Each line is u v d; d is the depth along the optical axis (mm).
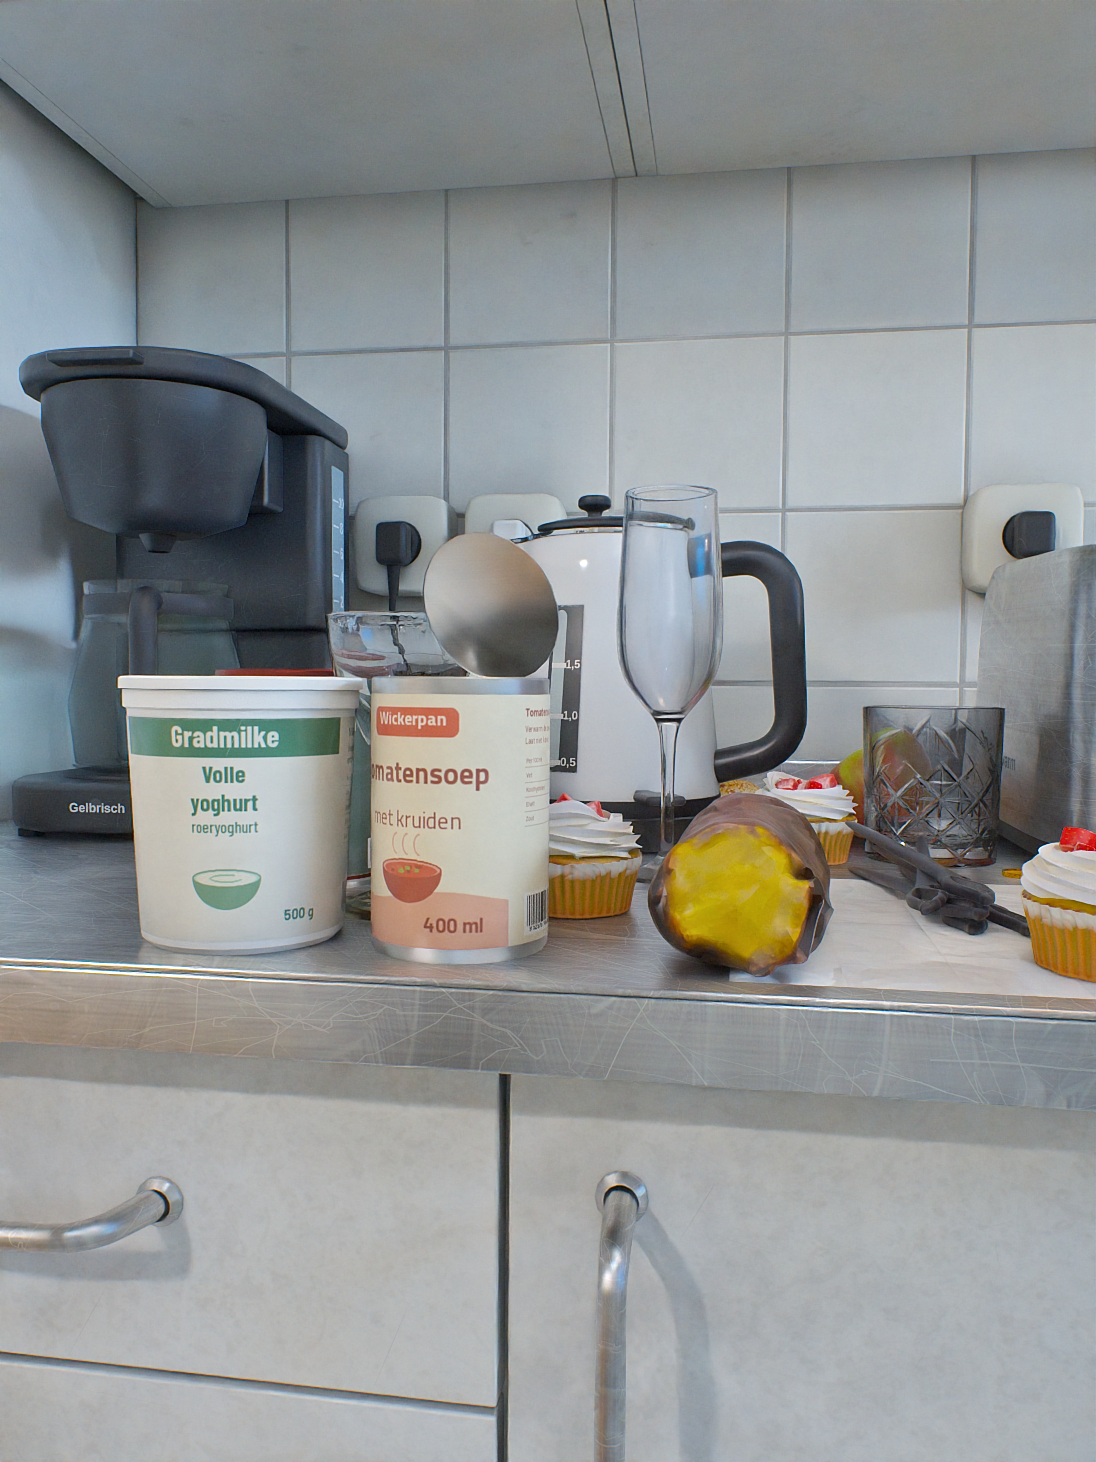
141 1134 466
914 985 406
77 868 649
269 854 442
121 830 749
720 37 766
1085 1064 366
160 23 754
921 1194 417
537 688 445
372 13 741
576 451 995
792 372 963
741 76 814
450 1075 444
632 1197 428
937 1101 414
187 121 886
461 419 1010
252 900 441
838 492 961
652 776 730
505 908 436
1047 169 923
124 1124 468
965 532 933
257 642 920
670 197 973
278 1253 459
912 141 909
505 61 797
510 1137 442
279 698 437
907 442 950
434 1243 448
